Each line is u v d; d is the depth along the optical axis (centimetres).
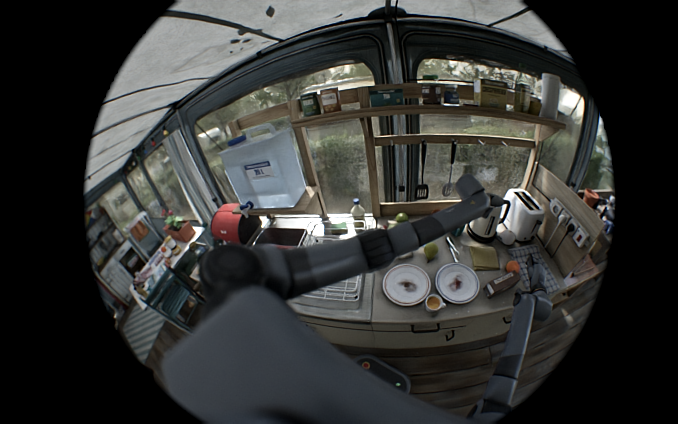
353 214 90.4
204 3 14.9
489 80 44.1
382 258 34.3
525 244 63.8
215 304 13.7
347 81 462.5
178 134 93.0
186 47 28.1
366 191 373.4
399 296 62.1
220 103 83.8
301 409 5.4
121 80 16.0
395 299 60.6
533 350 58.1
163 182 721.3
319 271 26.8
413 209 99.1
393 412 5.2
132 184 565.0
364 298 64.5
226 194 410.6
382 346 93.0
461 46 51.1
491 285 50.0
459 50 52.7
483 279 58.3
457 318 49.2
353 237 35.8
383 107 55.8
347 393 6.4
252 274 19.5
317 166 365.3
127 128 53.6
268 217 118.4
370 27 54.6
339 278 29.5
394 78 65.1
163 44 18.8
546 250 55.1
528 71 46.5
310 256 27.4
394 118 79.3
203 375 6.1
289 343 9.4
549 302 24.0
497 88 44.6
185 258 144.0
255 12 29.5
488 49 47.5
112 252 112.3
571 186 67.1
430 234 38.7
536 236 64.6
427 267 71.0
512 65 47.6
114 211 428.3
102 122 23.6
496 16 28.0
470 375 68.2
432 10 39.3
